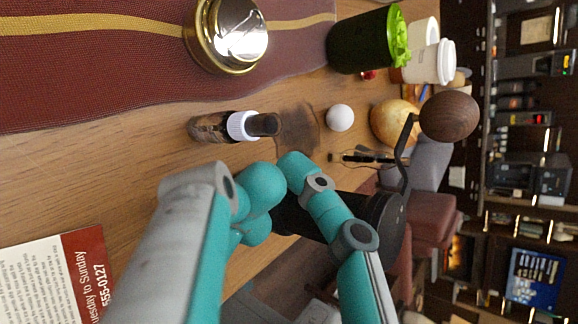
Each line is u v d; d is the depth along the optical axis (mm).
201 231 63
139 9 193
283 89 320
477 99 2727
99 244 187
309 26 343
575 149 2745
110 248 194
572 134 2720
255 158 296
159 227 62
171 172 225
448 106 195
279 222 214
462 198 3214
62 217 171
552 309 3182
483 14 2428
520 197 3279
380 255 155
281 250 343
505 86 2770
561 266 2957
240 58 210
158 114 213
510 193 3153
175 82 217
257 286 1576
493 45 2713
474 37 2545
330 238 137
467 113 192
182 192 75
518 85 2689
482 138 2844
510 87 2742
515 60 2665
